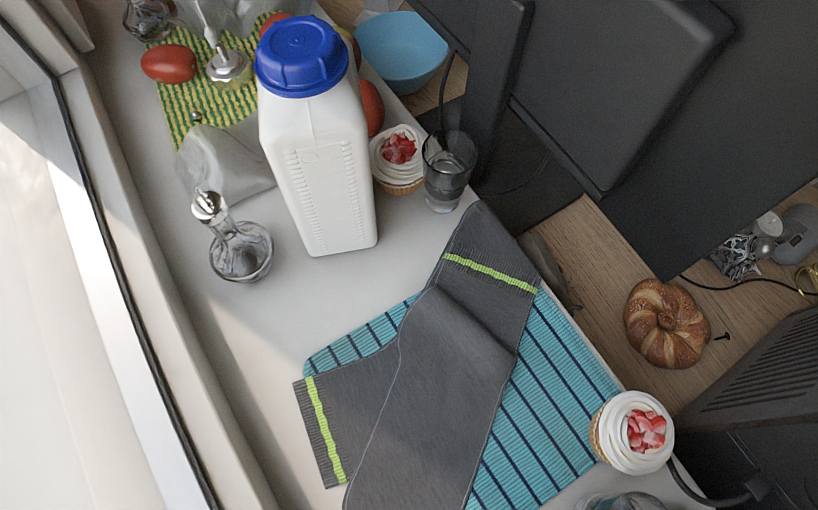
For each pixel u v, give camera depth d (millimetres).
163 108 529
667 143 366
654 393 523
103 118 491
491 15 407
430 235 468
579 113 398
